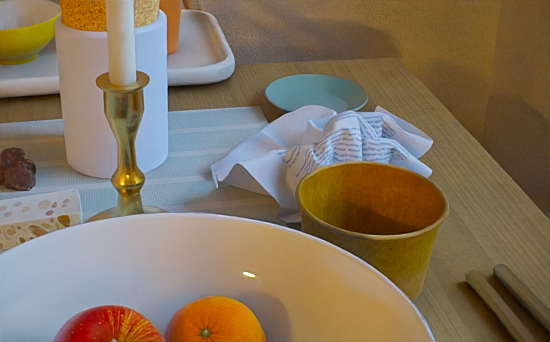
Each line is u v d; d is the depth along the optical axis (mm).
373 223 683
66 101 757
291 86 962
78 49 719
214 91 971
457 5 1739
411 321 456
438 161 830
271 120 904
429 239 594
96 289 529
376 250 576
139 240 539
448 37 1771
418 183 648
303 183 631
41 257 510
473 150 854
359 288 497
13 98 941
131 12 599
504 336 586
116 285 534
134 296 535
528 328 594
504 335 587
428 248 600
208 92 968
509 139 1773
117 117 625
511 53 1730
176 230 542
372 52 1750
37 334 499
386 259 581
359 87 947
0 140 841
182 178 782
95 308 458
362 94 934
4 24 1045
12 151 762
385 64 1067
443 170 813
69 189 756
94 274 530
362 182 669
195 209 733
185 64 1005
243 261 540
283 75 1021
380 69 1051
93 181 771
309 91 965
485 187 784
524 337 566
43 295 510
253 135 819
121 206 670
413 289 613
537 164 1657
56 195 688
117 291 534
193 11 1152
